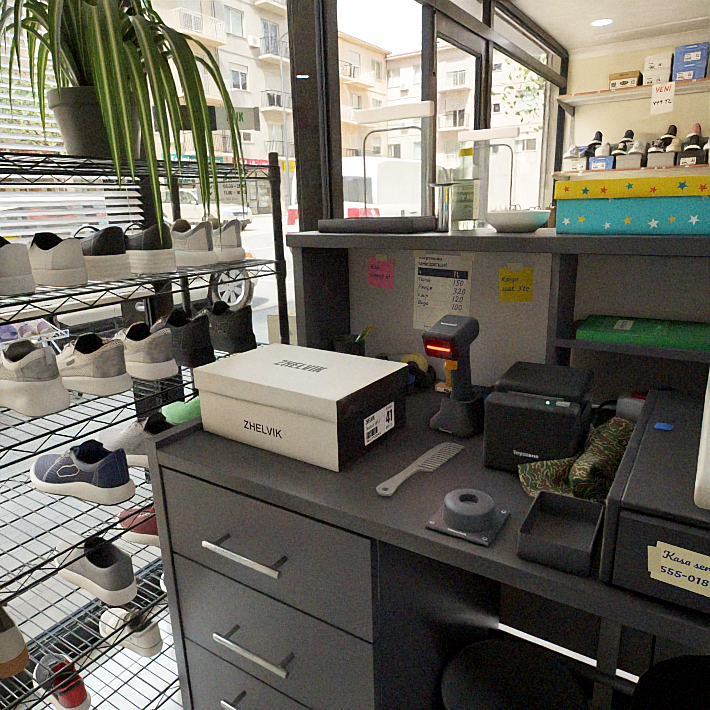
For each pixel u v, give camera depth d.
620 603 0.608
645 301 1.113
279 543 0.901
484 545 0.709
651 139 4.827
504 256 1.246
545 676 1.126
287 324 1.428
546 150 5.267
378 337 1.481
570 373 0.941
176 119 0.995
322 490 0.860
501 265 1.254
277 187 1.335
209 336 1.295
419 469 0.909
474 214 1.209
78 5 0.992
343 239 1.220
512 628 1.586
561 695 1.095
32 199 4.470
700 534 0.555
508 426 0.871
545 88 5.156
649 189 0.930
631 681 1.302
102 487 1.125
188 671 1.161
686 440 0.736
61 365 1.138
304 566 0.881
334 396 0.891
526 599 1.428
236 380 0.999
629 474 0.657
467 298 1.317
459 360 1.027
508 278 1.252
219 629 1.057
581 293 1.176
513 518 0.770
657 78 4.223
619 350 0.989
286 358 1.115
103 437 1.346
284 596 0.927
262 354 1.149
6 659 0.986
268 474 0.916
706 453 0.609
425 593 0.989
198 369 1.058
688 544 0.560
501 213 1.086
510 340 1.285
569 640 1.389
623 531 0.593
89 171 1.235
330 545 0.838
